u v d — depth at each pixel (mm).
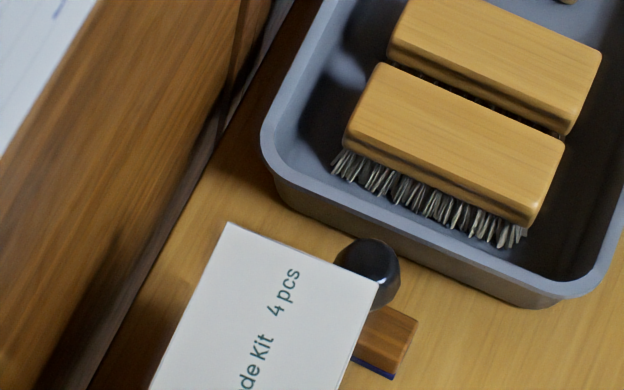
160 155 747
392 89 804
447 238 772
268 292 664
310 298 666
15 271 577
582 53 830
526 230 821
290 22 867
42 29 329
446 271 803
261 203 817
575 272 805
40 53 335
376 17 874
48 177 565
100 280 735
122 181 689
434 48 819
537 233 829
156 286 790
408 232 771
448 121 801
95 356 807
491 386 791
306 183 775
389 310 779
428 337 798
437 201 815
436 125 799
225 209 813
